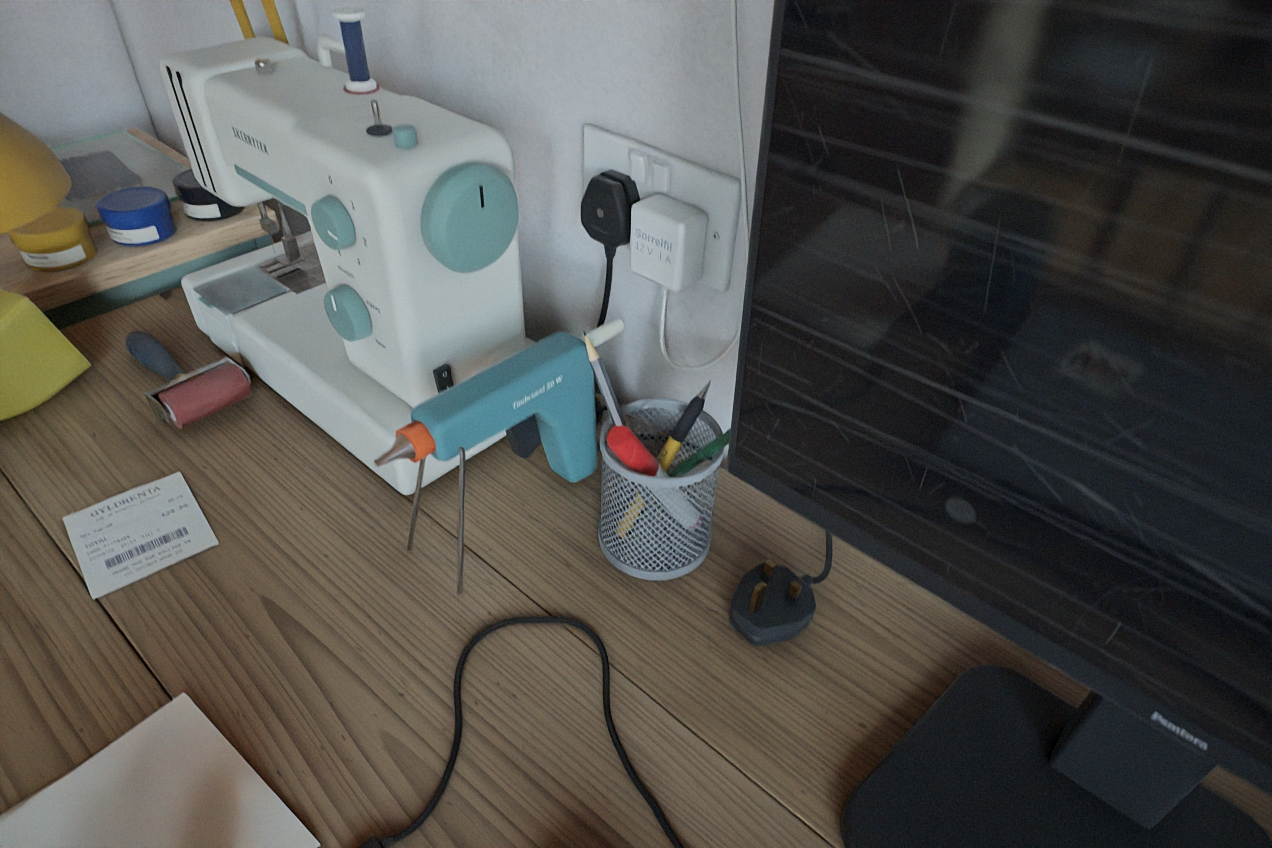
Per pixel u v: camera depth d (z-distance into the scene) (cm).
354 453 61.8
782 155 32.7
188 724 45.4
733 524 59.3
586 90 58.8
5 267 76.6
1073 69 24.1
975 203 28.3
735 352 61.2
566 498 60.7
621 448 47.5
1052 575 34.7
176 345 73.9
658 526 51.5
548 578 54.8
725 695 48.5
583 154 61.0
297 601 52.5
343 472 61.9
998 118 26.2
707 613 53.1
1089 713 41.2
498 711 47.1
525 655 50.1
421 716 46.7
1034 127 25.7
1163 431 28.0
